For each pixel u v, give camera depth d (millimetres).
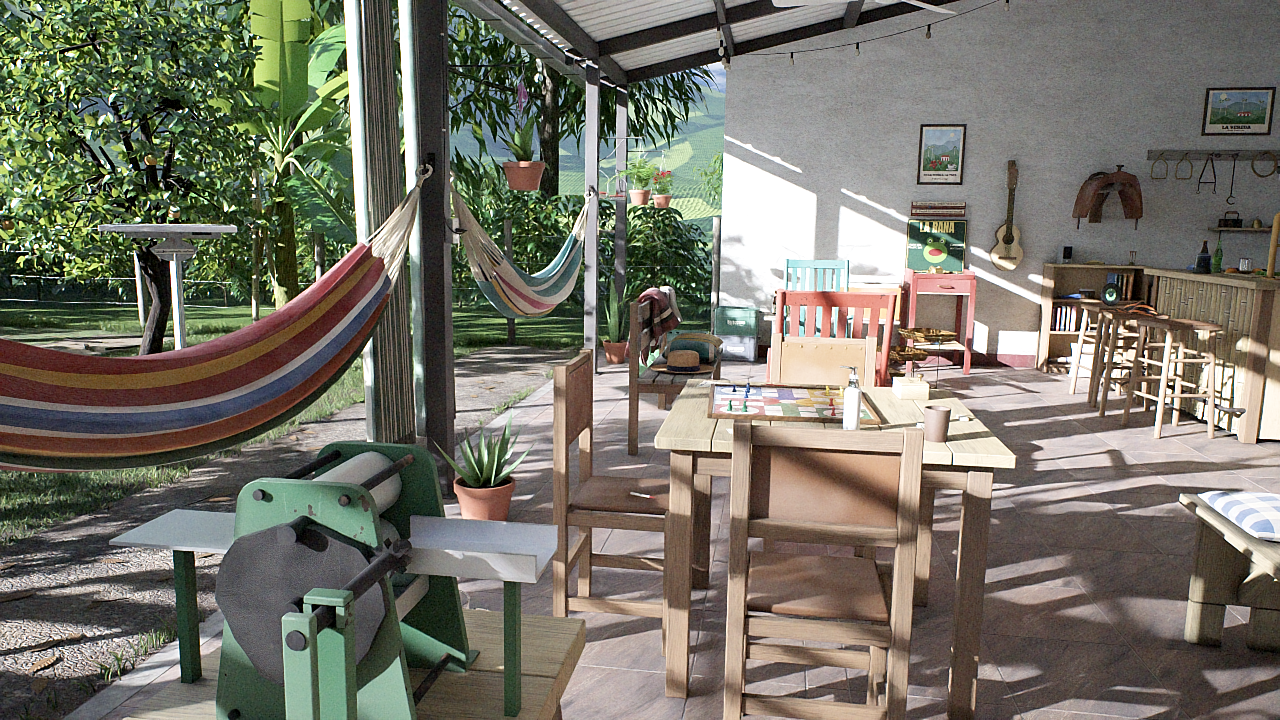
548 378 7468
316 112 8621
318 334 3009
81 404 1990
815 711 2021
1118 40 7904
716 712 2424
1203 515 2768
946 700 2504
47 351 1927
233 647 1023
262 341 2791
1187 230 8044
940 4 8126
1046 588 3290
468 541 1111
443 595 1164
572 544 3659
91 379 2098
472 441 5321
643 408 6331
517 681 1071
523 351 8969
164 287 7034
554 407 2663
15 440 1793
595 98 7325
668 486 2931
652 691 2527
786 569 2245
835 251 8561
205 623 2906
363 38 3612
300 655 776
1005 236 8276
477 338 9494
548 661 1209
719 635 2874
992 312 8415
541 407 6312
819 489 1967
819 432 1925
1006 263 8226
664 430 2422
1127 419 5991
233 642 1022
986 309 8420
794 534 1968
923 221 8354
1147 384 6460
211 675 1160
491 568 1002
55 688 2500
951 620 3011
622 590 3212
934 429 2329
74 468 1920
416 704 1061
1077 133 8069
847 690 2553
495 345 9388
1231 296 5831
